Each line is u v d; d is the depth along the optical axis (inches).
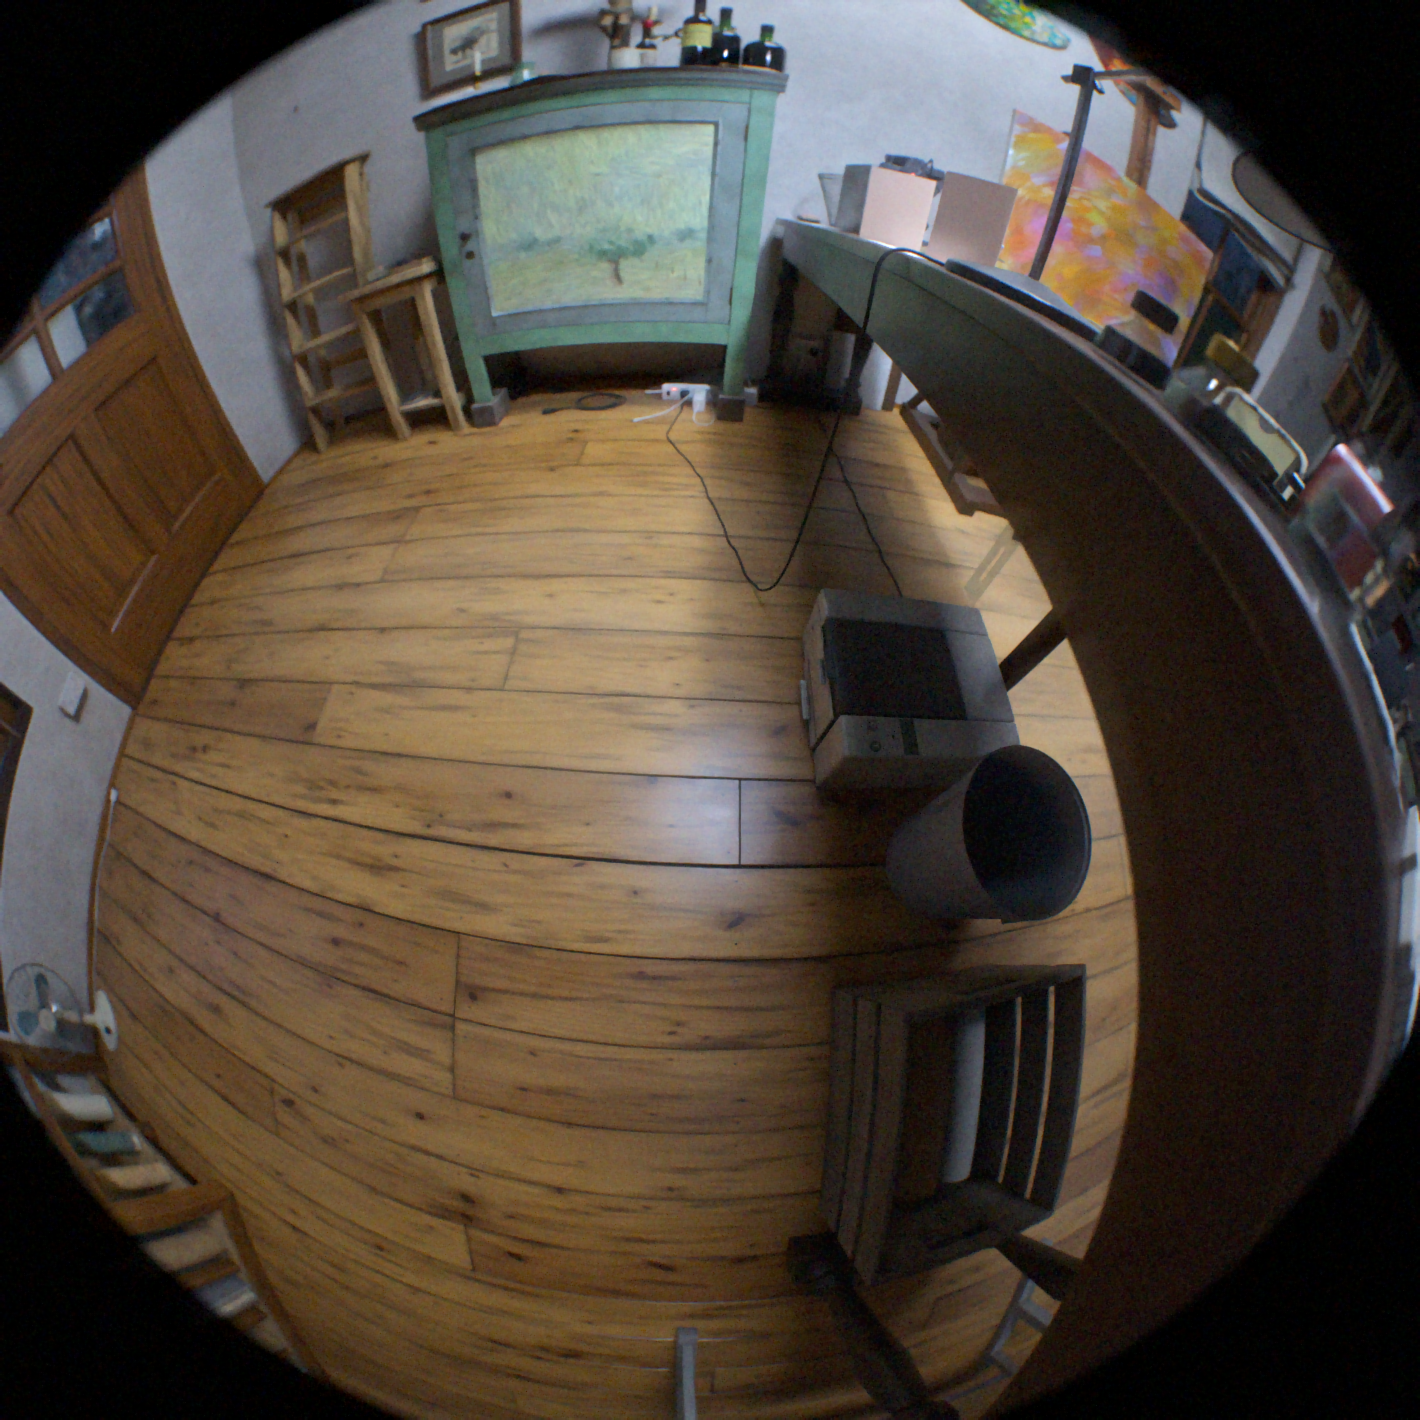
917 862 23.01
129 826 21.78
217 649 33.07
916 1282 10.51
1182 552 4.63
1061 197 4.51
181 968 17.36
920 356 13.20
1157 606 5.43
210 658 32.47
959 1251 7.83
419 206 26.59
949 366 11.43
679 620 36.16
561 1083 20.27
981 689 27.27
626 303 37.79
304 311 34.99
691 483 45.03
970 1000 15.27
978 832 27.70
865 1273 8.20
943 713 26.23
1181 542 4.61
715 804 29.37
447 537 40.35
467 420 52.86
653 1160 18.01
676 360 56.51
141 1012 12.68
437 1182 14.87
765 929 25.72
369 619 35.26
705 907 26.25
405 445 50.29
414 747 29.91
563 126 16.18
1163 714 5.37
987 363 9.35
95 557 17.75
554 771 29.82
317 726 30.01
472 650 34.02
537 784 29.32
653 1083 20.75
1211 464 3.17
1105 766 31.70
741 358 44.50
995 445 10.01
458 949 23.81
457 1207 13.99
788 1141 18.86
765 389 53.95
